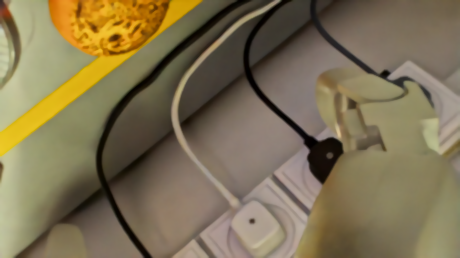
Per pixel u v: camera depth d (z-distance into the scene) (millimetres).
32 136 615
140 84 653
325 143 610
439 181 167
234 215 598
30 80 578
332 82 256
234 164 703
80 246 414
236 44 704
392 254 149
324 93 259
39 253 711
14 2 526
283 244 597
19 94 579
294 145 695
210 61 696
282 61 757
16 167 625
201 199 691
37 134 617
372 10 760
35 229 688
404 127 202
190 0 630
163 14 560
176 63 668
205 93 720
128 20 534
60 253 405
